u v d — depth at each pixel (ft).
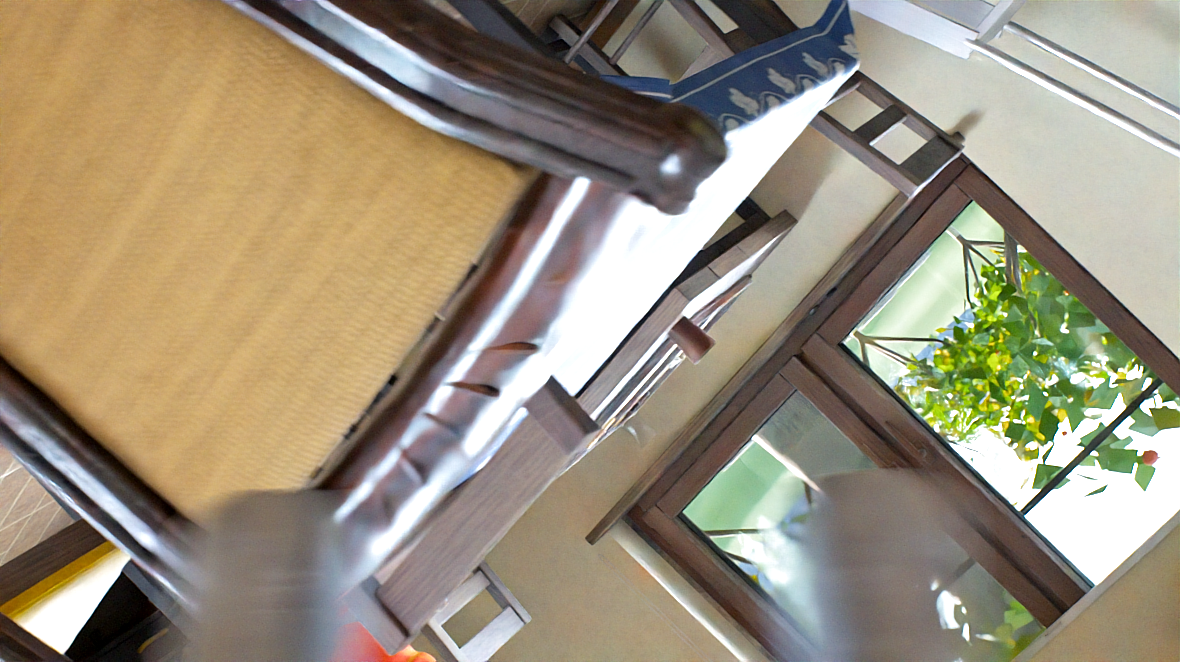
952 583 0.486
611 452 16.348
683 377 15.876
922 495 0.508
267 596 0.485
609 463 16.386
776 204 15.127
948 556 0.493
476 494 6.745
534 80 3.130
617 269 3.325
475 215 3.266
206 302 3.471
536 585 17.031
